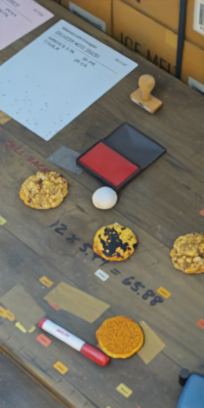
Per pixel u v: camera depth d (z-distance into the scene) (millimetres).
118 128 1963
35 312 1707
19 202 1856
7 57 2096
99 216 1835
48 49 2109
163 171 1900
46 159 1921
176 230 1814
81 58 2091
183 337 1675
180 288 1736
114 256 1766
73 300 1722
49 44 2118
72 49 2108
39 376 1635
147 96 1983
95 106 2007
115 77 2056
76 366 1642
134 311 1707
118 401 1603
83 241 1800
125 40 2156
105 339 1657
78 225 1822
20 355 1656
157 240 1800
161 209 1844
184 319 1697
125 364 1644
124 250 1769
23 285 1742
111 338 1659
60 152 1932
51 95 2025
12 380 2363
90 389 1616
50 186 1858
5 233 1812
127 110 2000
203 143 1944
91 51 2104
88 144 1944
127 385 1620
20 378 2366
